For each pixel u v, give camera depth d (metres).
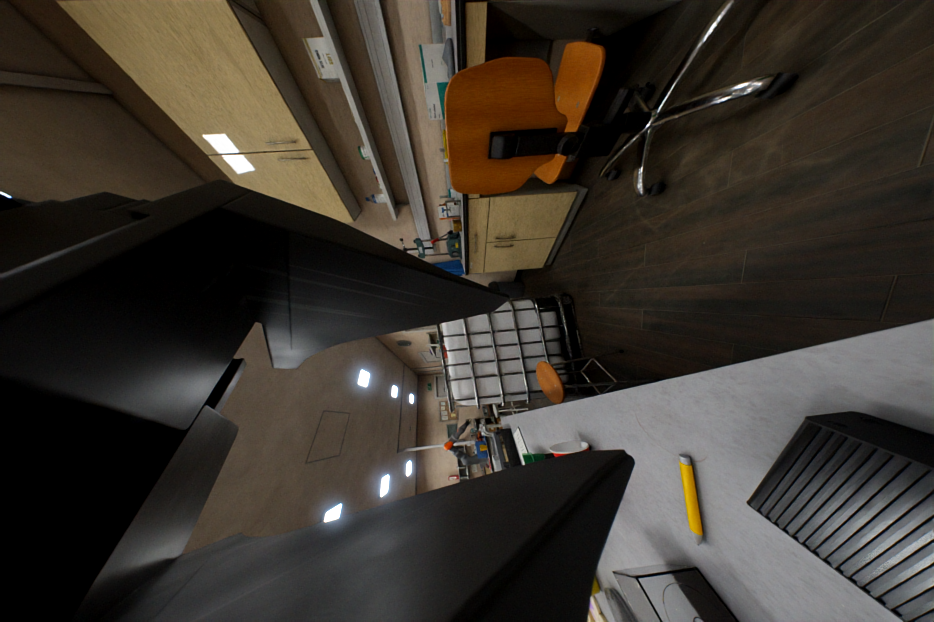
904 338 0.102
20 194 0.777
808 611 0.148
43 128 0.846
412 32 0.972
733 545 0.187
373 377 3.569
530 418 0.753
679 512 0.234
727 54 0.630
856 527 0.103
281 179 1.239
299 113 1.060
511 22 0.806
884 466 0.094
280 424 1.683
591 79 0.581
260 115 0.992
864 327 0.488
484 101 0.536
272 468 1.559
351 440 2.626
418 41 0.996
